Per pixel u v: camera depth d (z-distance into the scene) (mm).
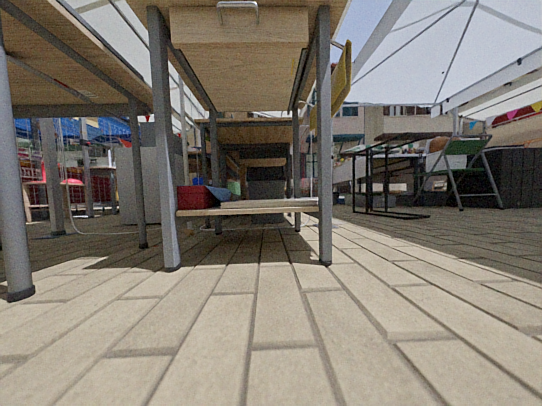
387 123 6166
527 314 207
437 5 1429
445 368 147
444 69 2120
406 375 143
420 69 2095
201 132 846
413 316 210
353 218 1077
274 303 245
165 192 350
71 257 480
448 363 151
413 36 1756
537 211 1125
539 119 2692
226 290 283
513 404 121
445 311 217
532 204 1339
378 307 228
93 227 1042
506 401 123
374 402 126
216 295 275
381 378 142
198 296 268
